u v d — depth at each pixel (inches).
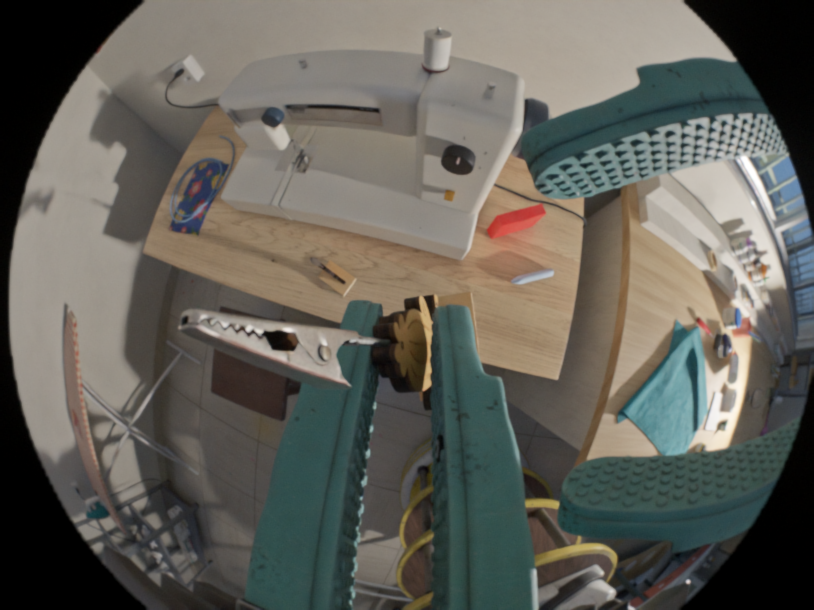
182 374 46.90
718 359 17.89
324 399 2.21
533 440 46.01
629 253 19.19
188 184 19.81
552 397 28.42
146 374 40.94
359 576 41.77
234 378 29.07
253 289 18.68
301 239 19.06
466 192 13.43
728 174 9.28
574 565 10.96
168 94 17.44
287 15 10.80
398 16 11.81
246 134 11.34
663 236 18.68
